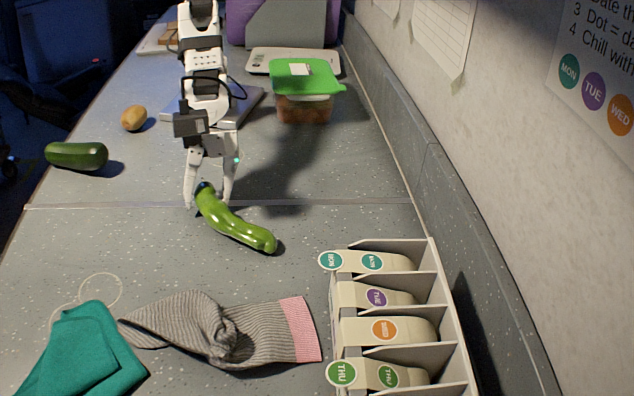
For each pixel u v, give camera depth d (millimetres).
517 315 340
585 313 268
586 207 274
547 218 329
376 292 382
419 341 337
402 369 334
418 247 426
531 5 317
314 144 721
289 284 488
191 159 528
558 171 311
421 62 622
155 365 390
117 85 895
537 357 304
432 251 407
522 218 371
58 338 380
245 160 674
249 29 1032
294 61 824
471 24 441
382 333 339
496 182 421
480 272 411
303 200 604
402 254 431
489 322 385
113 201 580
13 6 2628
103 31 2889
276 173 651
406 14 669
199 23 602
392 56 769
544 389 280
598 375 239
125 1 3149
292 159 683
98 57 3026
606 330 239
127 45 3372
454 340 335
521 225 373
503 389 343
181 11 543
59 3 2640
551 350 308
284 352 401
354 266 397
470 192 485
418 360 341
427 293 408
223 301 463
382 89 764
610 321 236
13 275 452
